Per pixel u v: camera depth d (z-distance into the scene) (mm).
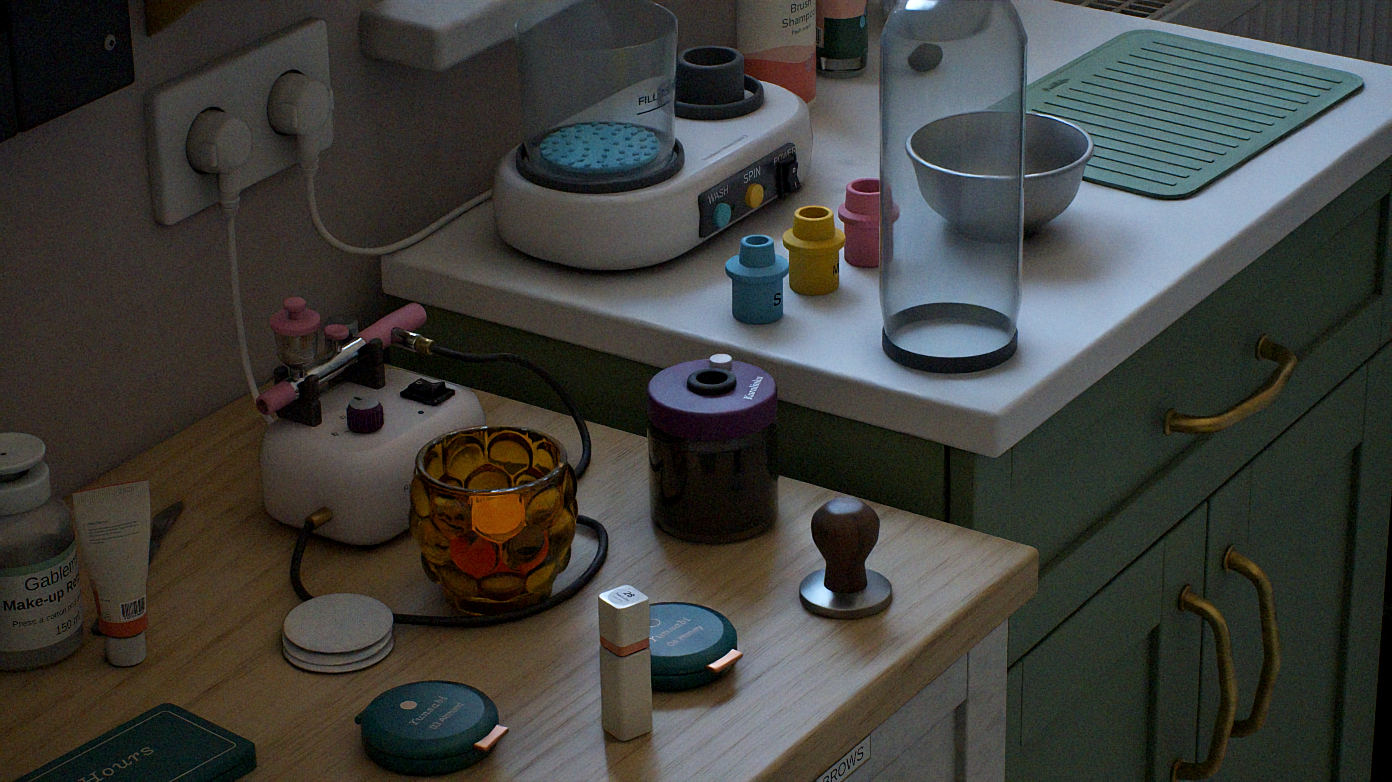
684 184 2121
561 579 1911
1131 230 2174
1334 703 2564
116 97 1977
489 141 2286
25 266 1947
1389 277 2442
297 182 2130
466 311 2141
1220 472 2271
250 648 1849
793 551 1935
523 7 2179
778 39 2322
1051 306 2074
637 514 1977
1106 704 2220
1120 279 2108
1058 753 2176
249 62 2051
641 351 2074
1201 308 2186
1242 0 2972
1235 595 2339
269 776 1735
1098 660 2177
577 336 2098
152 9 1975
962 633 1877
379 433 1944
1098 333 2039
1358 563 2519
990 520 2006
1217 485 2272
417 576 1917
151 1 1973
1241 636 2365
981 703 1957
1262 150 2285
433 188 2246
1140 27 2502
